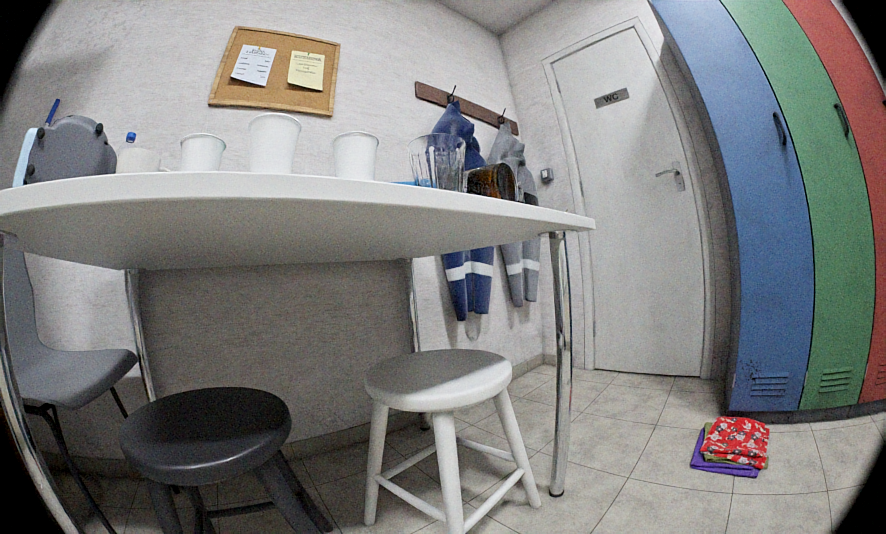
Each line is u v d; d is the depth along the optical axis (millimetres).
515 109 1799
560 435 575
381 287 1089
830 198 287
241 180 189
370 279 1063
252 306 783
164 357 565
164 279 596
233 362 717
